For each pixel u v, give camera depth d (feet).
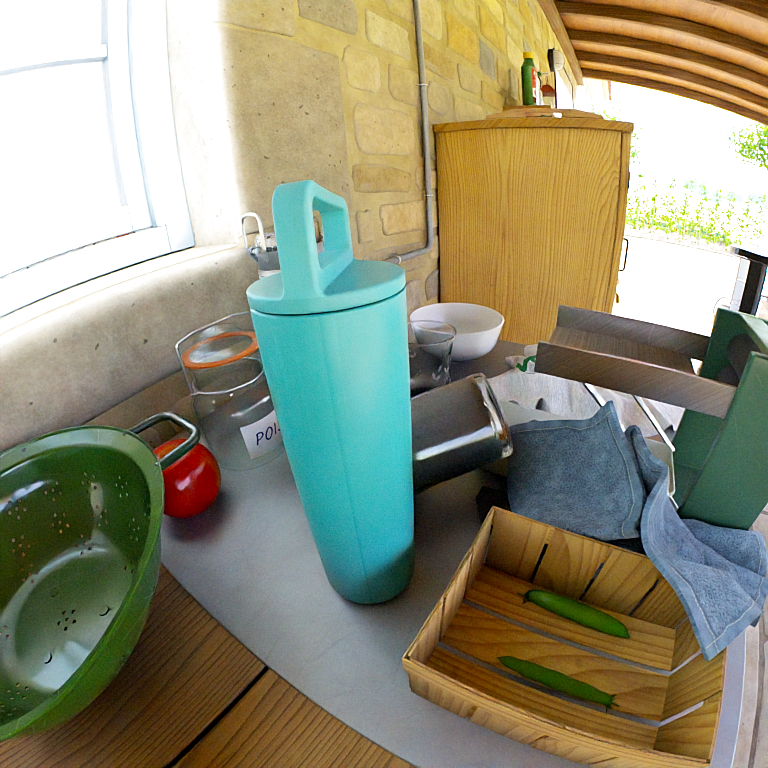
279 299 0.427
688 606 0.445
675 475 1.017
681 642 0.557
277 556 0.949
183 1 0.956
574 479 0.861
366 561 0.696
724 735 0.354
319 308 0.425
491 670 0.643
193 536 1.008
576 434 0.908
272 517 1.075
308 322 0.435
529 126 2.208
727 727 0.366
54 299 1.052
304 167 1.712
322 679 0.652
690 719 0.356
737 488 0.652
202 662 0.674
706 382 0.632
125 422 1.302
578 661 0.619
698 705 0.443
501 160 2.486
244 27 1.125
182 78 1.204
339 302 0.426
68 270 1.197
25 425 0.930
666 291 13.203
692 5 3.011
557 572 0.752
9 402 0.868
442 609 0.628
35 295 1.099
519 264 2.847
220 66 1.123
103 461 0.891
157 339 1.331
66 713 0.331
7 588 0.663
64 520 0.868
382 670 0.668
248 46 1.174
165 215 1.508
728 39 3.311
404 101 2.233
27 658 0.529
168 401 1.465
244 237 1.171
